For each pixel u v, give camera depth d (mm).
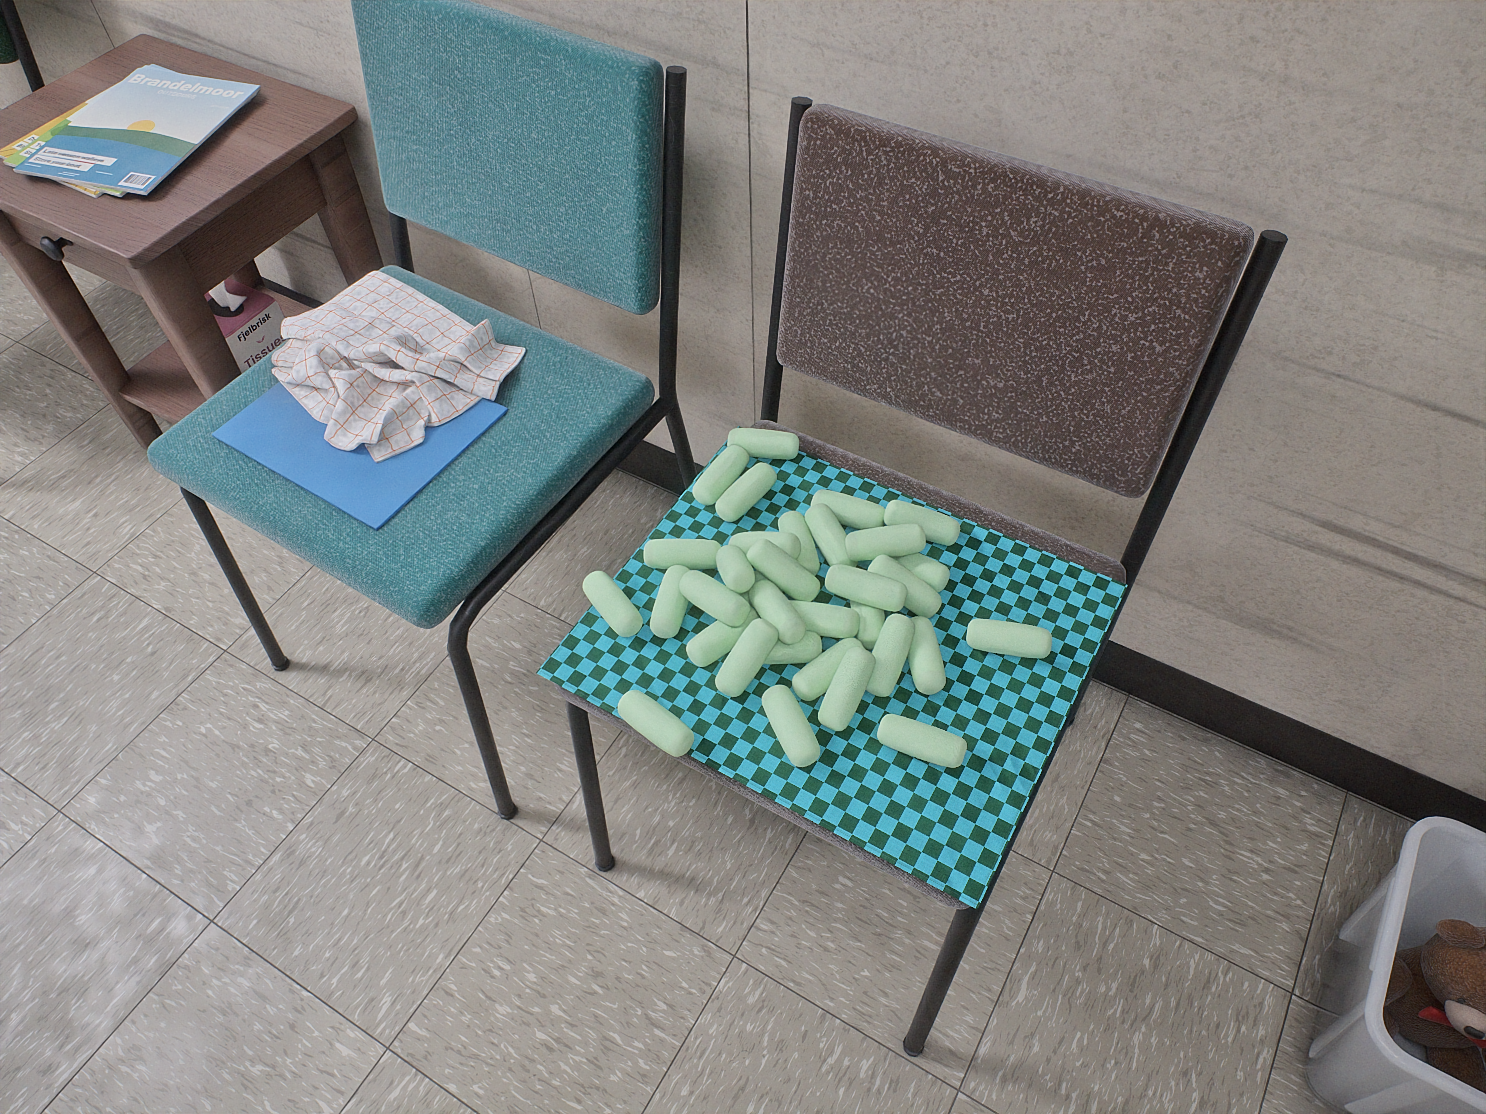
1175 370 971
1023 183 946
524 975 1344
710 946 1360
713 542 1114
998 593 1101
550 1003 1323
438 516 1184
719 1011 1312
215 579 1740
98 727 1577
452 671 1621
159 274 1384
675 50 1191
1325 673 1338
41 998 1342
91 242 1339
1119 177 1026
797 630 1014
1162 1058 1267
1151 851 1422
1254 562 1272
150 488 1866
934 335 1079
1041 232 961
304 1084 1273
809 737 972
